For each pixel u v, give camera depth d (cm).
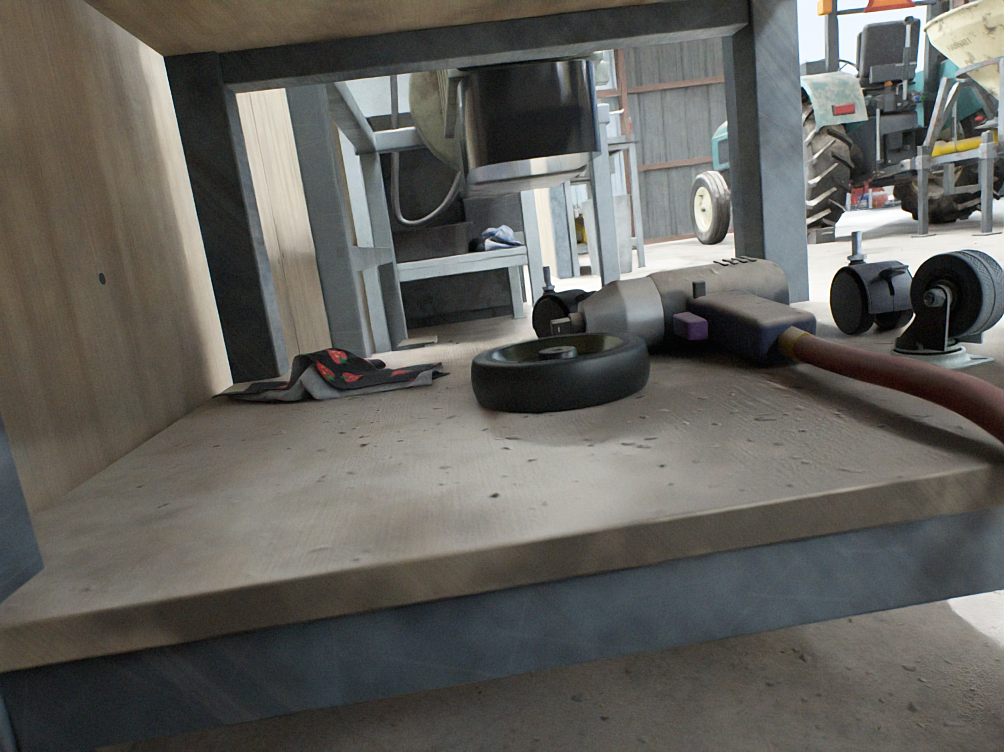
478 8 62.5
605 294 55.5
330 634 25.5
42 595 25.7
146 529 31.3
